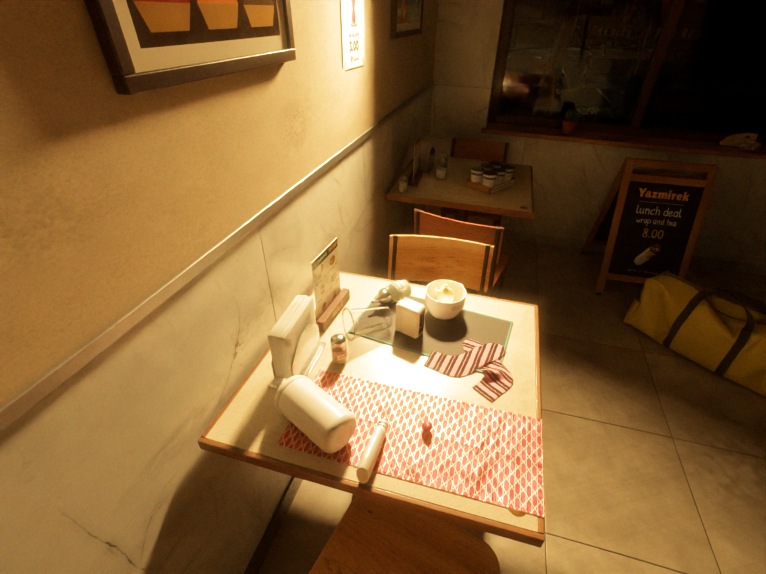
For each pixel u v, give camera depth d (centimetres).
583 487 155.1
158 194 66.3
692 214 238.5
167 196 68.2
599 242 293.8
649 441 172.5
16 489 52.5
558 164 283.0
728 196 265.3
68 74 49.9
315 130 117.6
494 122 296.9
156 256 68.1
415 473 80.5
